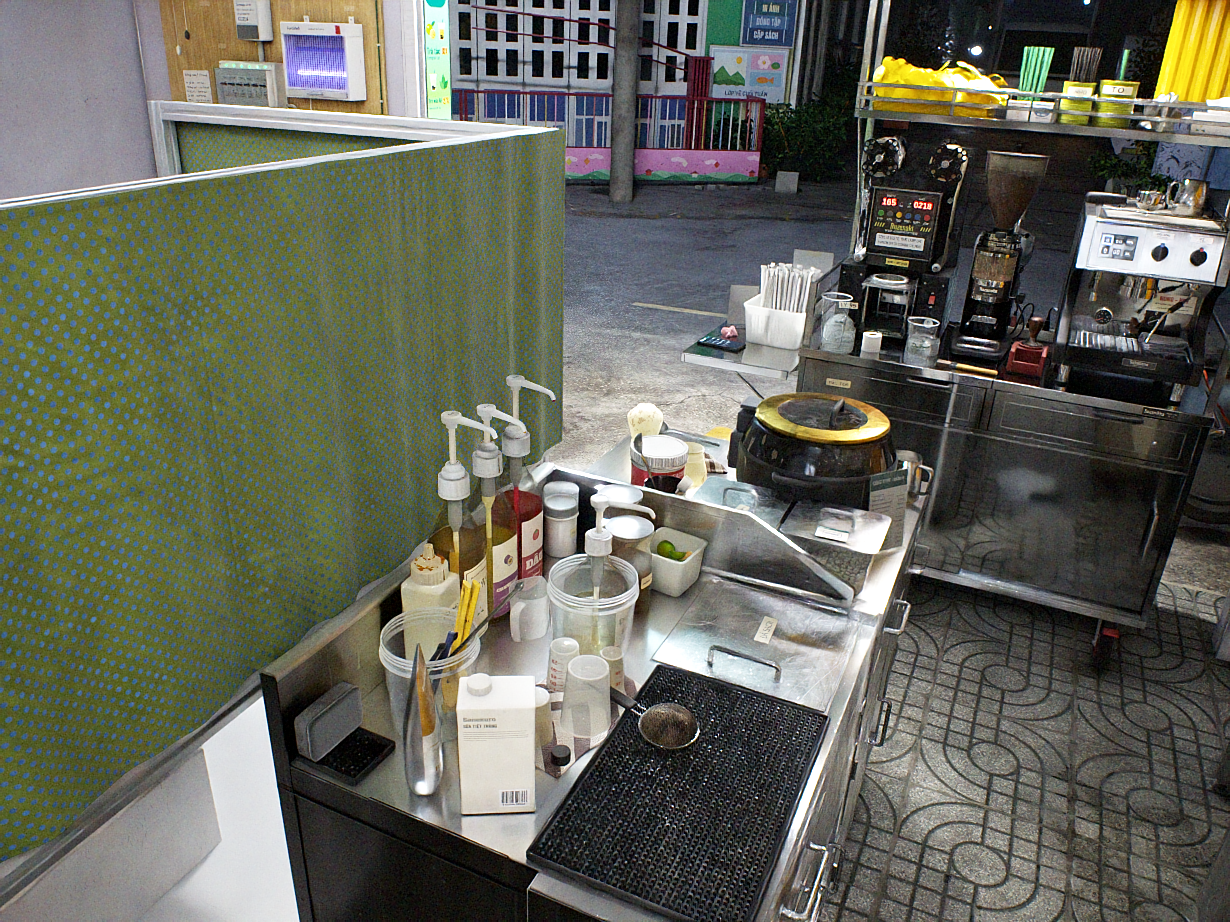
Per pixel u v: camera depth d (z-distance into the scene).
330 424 1.299
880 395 2.829
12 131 3.534
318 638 1.239
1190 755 2.536
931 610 3.167
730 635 1.529
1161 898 2.088
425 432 1.558
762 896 1.049
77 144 3.789
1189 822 2.306
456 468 1.354
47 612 0.946
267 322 1.158
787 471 1.812
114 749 1.067
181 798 1.720
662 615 1.582
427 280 1.469
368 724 1.301
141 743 1.099
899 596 1.950
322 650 1.241
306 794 1.232
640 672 1.436
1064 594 2.837
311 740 1.191
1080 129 2.644
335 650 1.267
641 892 1.049
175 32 3.818
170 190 0.989
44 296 0.875
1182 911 2.056
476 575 1.414
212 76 3.819
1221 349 3.443
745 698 1.382
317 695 1.251
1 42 3.422
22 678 0.924
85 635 0.999
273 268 1.152
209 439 1.115
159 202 0.977
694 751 1.264
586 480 1.750
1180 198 2.536
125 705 1.067
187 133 2.172
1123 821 2.304
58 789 0.990
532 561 1.586
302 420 1.257
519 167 1.663
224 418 1.129
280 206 1.138
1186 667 2.914
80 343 0.919
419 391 1.514
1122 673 2.875
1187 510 3.789
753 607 1.608
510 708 1.092
